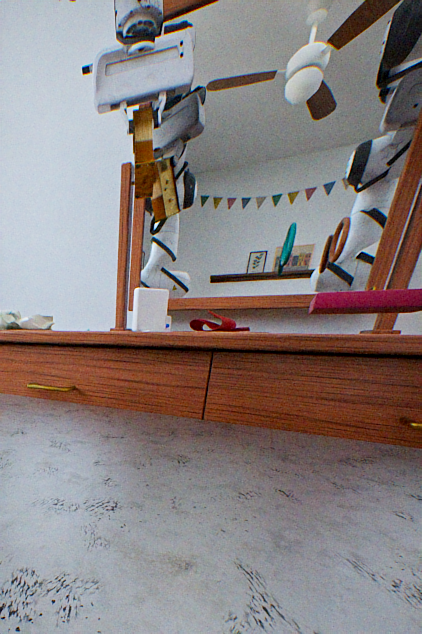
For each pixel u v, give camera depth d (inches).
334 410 16.53
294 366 16.66
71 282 39.32
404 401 15.16
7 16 32.74
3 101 35.71
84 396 23.01
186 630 4.66
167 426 15.17
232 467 10.52
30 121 35.16
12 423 15.22
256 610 5.02
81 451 11.73
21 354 24.25
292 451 12.11
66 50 31.47
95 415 17.01
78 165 34.50
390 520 7.59
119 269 32.59
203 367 18.69
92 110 32.20
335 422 16.69
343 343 14.93
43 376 24.03
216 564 6.02
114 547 6.45
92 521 7.34
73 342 21.24
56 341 21.78
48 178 36.36
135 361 20.42
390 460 11.38
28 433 13.73
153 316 22.86
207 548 6.47
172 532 6.98
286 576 5.75
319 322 29.83
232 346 17.07
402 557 6.30
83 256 37.58
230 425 15.54
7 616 4.84
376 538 6.89
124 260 32.08
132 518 7.49
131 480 9.45
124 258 32.02
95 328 39.96
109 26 29.36
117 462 10.77
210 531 7.04
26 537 6.72
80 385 22.85
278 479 9.69
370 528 7.26
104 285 37.63
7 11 32.59
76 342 21.14
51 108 33.80
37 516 7.50
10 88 34.93
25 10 31.87
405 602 5.22
